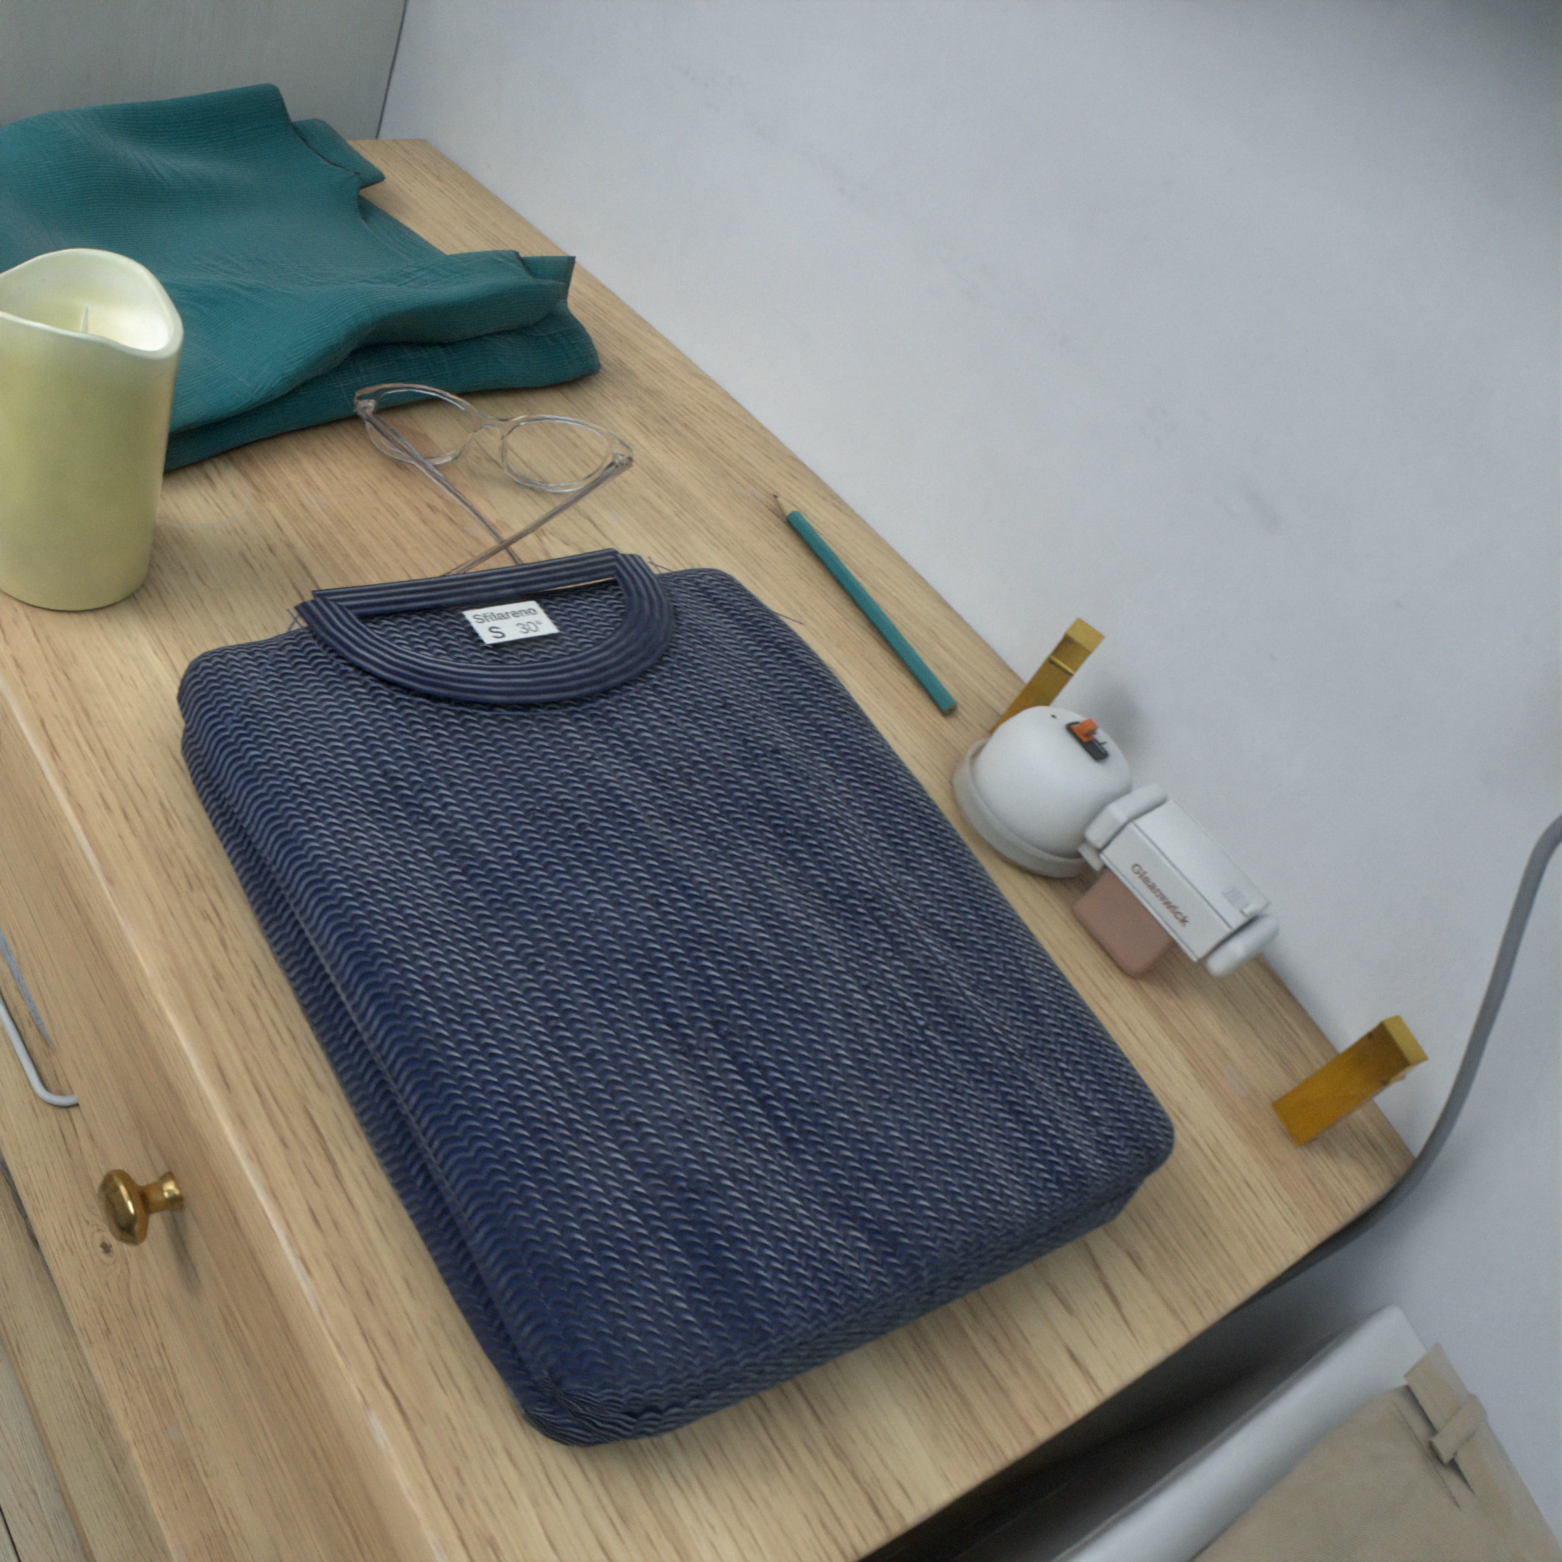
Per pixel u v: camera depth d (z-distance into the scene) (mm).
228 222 737
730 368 714
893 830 455
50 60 813
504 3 768
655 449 672
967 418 582
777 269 657
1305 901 487
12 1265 1253
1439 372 367
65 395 471
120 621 558
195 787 487
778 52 600
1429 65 323
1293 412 430
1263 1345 547
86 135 711
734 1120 382
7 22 782
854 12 549
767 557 627
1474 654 389
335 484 625
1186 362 467
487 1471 372
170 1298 589
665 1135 375
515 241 800
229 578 579
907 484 628
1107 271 485
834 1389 390
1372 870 454
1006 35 482
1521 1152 410
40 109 840
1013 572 586
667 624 499
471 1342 393
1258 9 374
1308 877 483
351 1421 392
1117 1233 427
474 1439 377
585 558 519
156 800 503
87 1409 1182
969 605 616
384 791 448
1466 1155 435
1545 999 391
